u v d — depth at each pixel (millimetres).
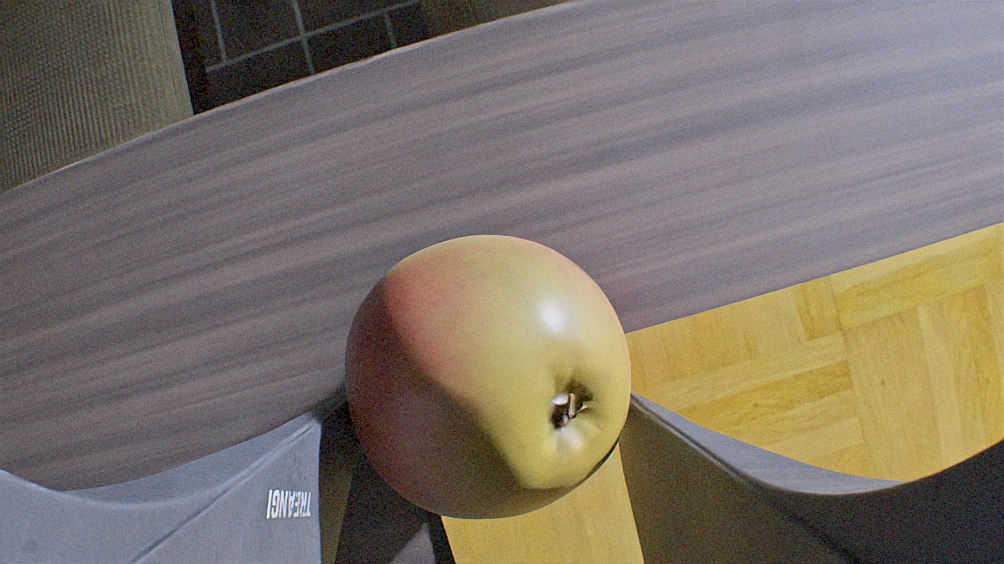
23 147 449
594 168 161
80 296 166
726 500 81
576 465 111
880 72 158
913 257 159
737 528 77
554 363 106
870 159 159
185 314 166
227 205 164
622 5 159
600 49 160
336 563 168
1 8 445
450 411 103
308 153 163
